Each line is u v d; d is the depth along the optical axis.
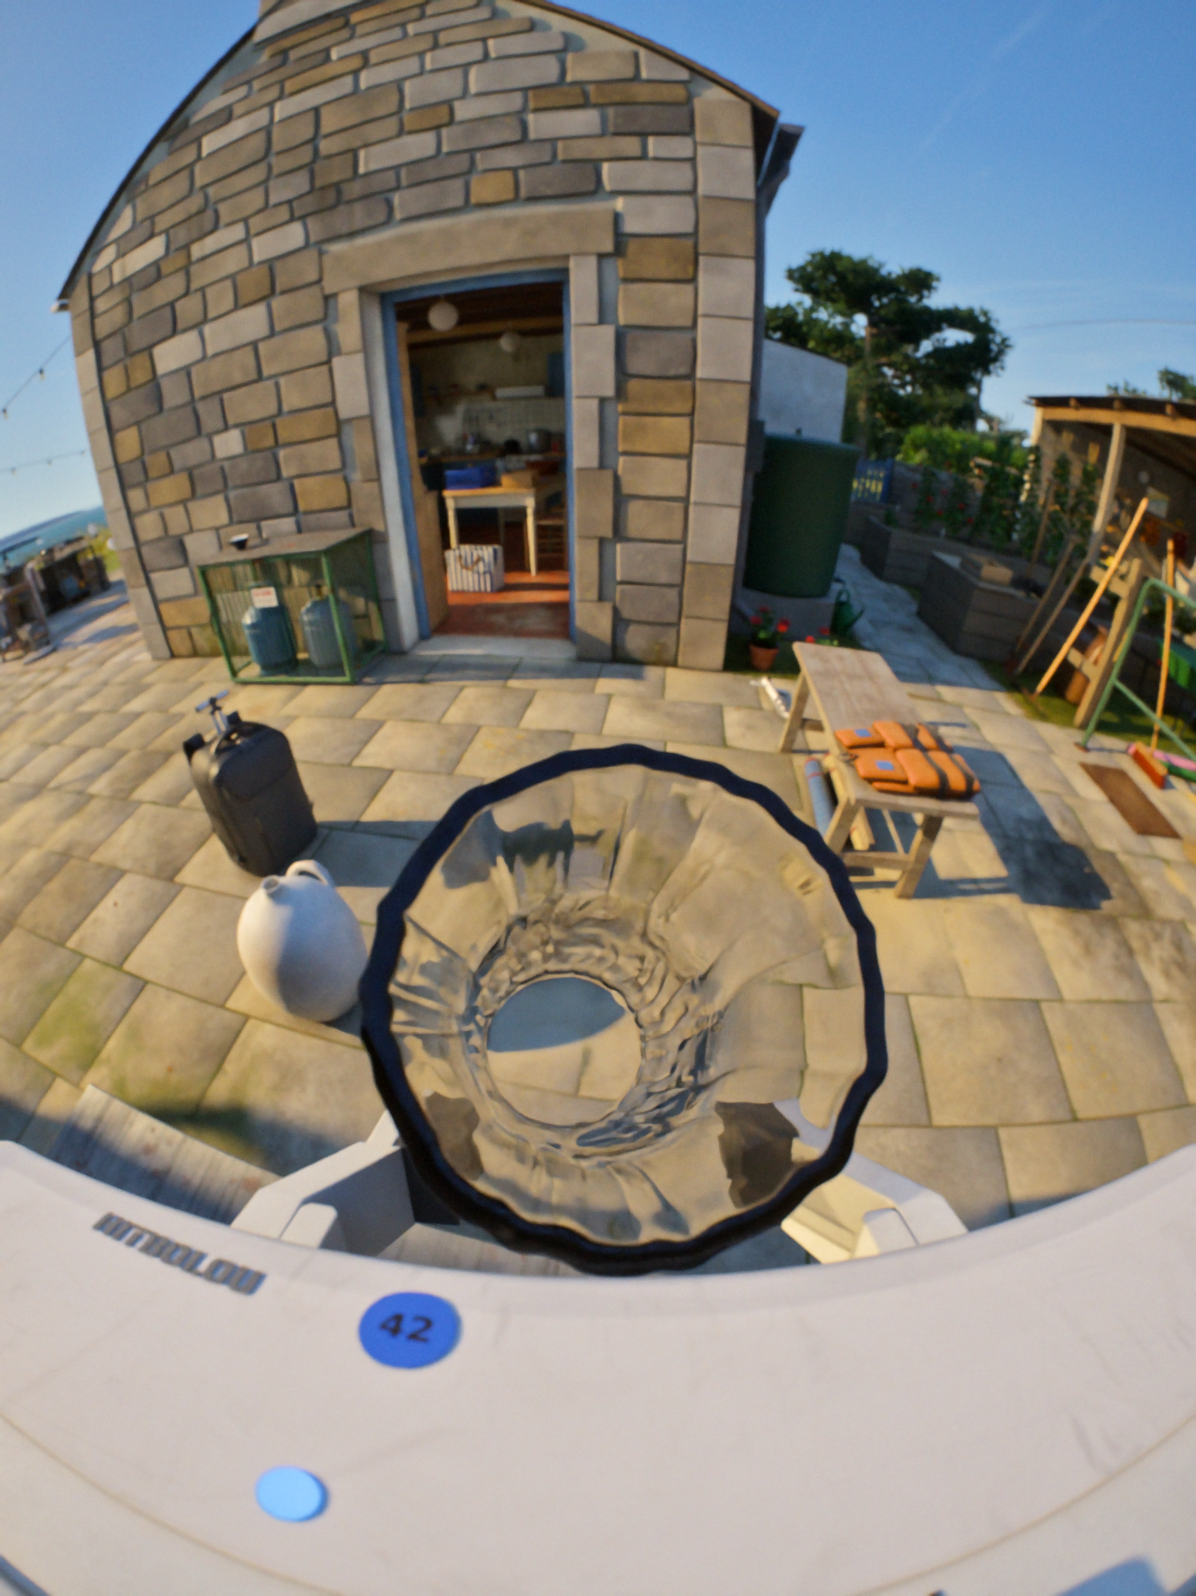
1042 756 2.345
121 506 2.860
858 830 1.736
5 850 1.959
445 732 2.528
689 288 1.789
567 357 2.311
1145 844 1.797
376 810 2.095
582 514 2.579
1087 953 1.413
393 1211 0.080
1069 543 2.530
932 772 1.321
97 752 2.603
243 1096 1.211
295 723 2.674
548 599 4.026
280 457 2.606
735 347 1.920
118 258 1.703
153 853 1.928
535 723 2.564
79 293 1.806
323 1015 1.305
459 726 2.565
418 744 2.456
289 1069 1.279
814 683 1.854
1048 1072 1.136
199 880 1.811
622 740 2.433
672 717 2.586
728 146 1.265
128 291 1.871
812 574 3.064
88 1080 1.187
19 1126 1.036
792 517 2.845
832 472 2.637
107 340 2.083
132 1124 0.436
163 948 1.568
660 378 2.103
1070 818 1.955
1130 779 2.168
